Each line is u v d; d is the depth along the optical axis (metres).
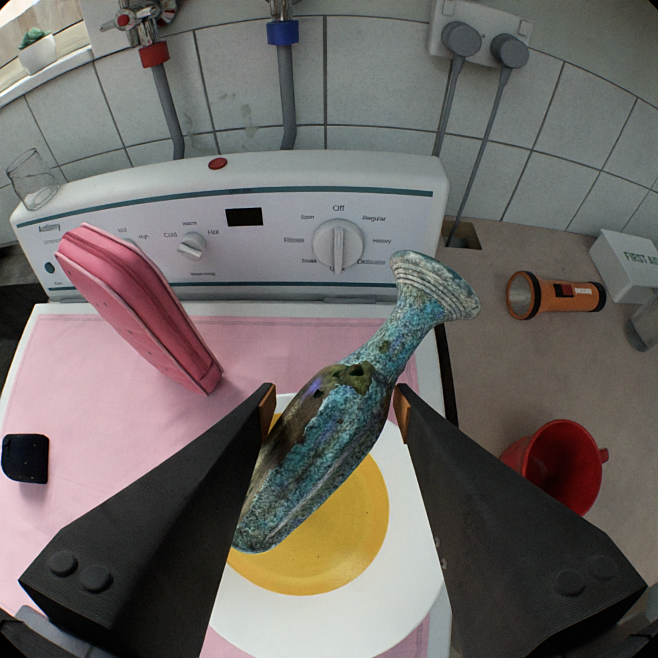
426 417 0.086
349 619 0.155
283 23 0.230
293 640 0.140
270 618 0.159
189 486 0.050
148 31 0.218
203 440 0.070
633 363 0.360
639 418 0.315
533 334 0.389
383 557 0.198
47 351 0.338
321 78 0.324
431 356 0.342
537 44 0.246
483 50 0.252
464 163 0.418
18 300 0.535
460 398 0.348
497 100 0.289
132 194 0.306
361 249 0.341
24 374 0.319
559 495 0.252
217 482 0.059
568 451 0.256
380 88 0.332
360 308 0.373
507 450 0.277
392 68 0.308
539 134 0.354
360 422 0.097
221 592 0.169
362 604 0.166
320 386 0.104
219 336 0.353
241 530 0.097
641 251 0.408
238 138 0.396
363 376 0.103
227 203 0.320
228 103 0.348
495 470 0.055
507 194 0.456
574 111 0.307
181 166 0.318
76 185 0.322
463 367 0.367
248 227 0.341
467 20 0.224
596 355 0.370
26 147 0.336
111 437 0.288
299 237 0.350
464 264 0.450
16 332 0.664
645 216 0.430
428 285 0.104
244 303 0.377
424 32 0.262
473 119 0.354
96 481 0.261
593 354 0.371
